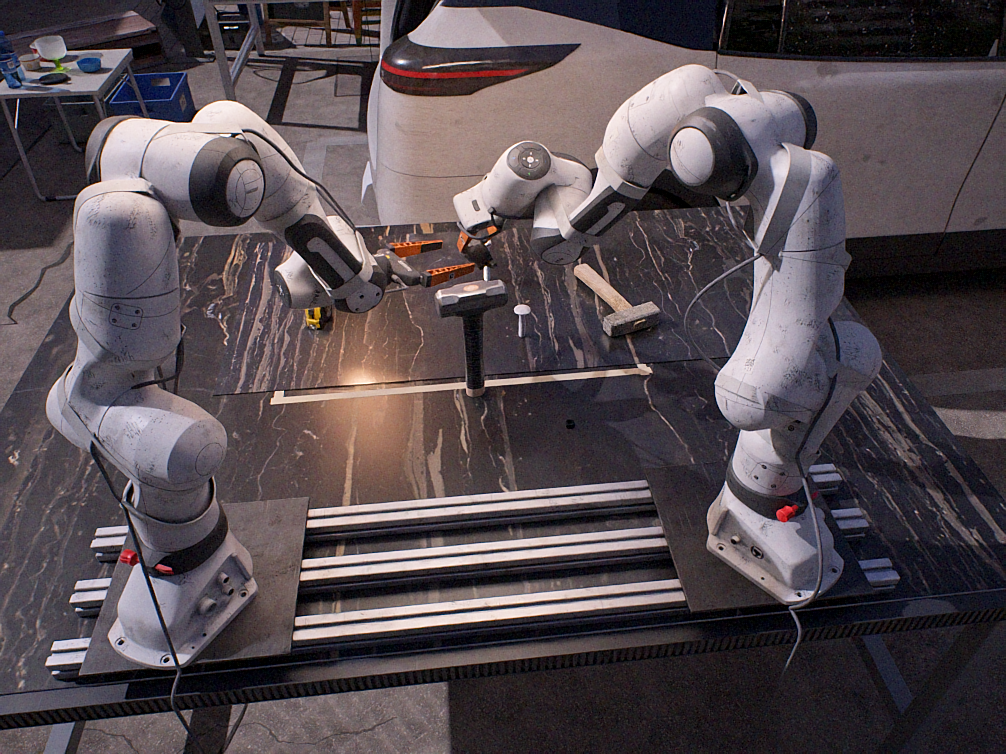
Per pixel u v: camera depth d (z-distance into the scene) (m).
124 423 0.907
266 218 1.067
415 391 1.586
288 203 1.059
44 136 4.536
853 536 1.282
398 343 1.706
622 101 2.325
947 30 3.848
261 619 1.128
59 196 3.907
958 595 1.215
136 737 1.827
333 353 1.679
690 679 1.938
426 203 2.485
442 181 2.427
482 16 2.244
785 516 1.112
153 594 1.023
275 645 1.096
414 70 2.210
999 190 2.738
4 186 4.038
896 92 2.419
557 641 1.154
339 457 1.442
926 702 1.548
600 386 1.598
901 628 1.211
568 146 2.398
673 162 0.954
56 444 1.468
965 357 2.935
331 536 1.286
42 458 1.440
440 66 2.199
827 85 2.384
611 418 1.524
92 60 3.813
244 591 1.156
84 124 4.392
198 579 1.078
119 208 0.822
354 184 4.055
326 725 1.849
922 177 2.658
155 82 5.233
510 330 1.743
